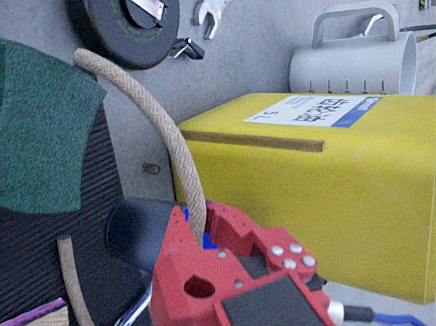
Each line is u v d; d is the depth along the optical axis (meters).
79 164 0.258
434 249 0.303
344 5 0.556
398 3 1.132
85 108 0.257
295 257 0.179
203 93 0.452
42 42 0.290
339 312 0.177
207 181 0.397
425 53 6.496
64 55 0.306
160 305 0.163
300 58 0.607
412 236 0.305
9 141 0.220
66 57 0.307
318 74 0.589
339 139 0.323
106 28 0.303
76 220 0.328
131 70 0.342
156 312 0.170
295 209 0.353
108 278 0.363
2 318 0.286
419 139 0.297
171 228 0.209
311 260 0.176
